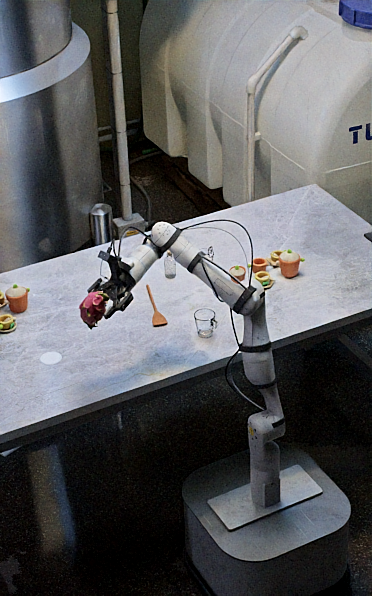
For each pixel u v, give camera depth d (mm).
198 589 3829
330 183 4674
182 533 4041
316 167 4621
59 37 4440
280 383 4726
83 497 4211
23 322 3788
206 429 4501
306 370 4793
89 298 3305
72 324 3768
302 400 4629
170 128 5733
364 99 4546
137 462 4357
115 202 6062
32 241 4593
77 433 4511
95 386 3488
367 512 4096
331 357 4861
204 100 5277
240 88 4992
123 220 5573
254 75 4765
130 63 6394
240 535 3607
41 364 3592
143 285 3948
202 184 5815
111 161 6460
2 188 4414
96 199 4867
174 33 5462
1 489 4264
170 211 5960
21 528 4093
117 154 5395
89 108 4660
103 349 3645
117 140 5341
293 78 4717
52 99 4385
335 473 4268
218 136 5362
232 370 3642
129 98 6497
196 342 3658
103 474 4309
